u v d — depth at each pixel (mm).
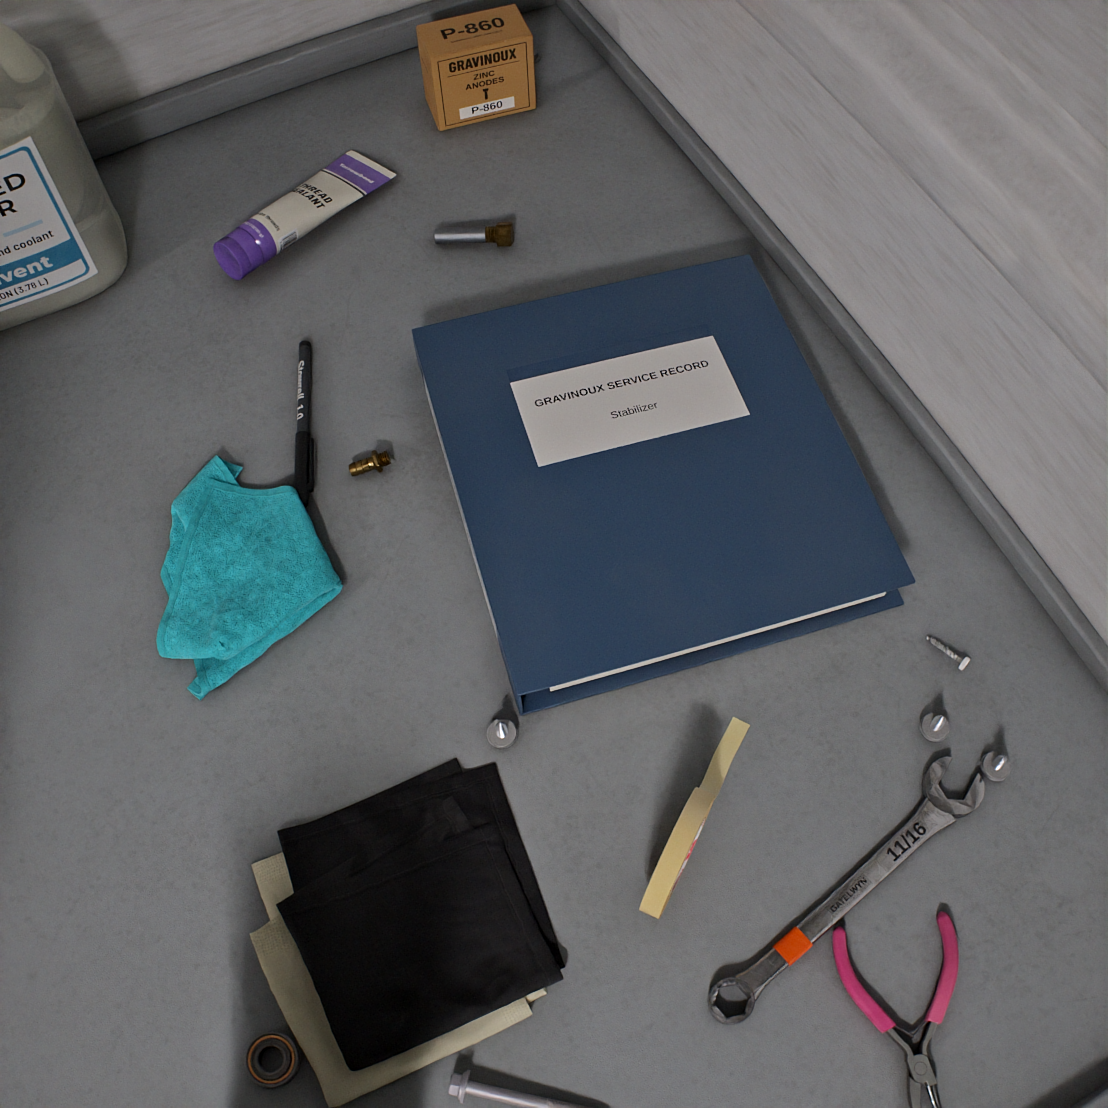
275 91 997
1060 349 625
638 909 638
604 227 904
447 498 778
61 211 800
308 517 755
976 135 578
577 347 799
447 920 628
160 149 969
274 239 871
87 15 872
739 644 717
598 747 688
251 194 935
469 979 609
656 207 915
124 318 869
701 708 699
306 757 687
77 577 752
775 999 610
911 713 694
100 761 686
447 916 629
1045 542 716
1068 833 652
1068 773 671
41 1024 605
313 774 681
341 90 1002
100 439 810
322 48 984
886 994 609
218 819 667
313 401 822
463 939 623
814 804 667
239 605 714
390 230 908
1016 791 666
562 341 801
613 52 991
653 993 614
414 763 684
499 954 618
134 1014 609
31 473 796
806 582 704
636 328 807
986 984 610
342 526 769
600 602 698
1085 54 512
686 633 687
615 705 701
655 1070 593
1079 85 525
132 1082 590
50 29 866
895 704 697
